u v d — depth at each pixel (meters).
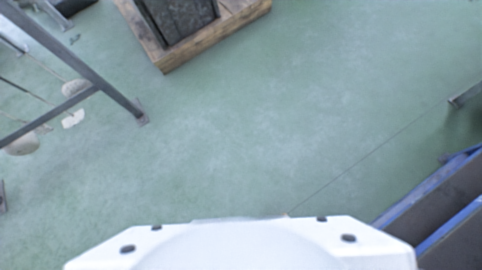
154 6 1.251
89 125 1.547
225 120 1.394
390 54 1.398
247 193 1.193
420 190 0.948
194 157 1.326
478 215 0.489
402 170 1.119
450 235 0.483
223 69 1.560
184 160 1.328
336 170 1.169
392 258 0.078
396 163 1.136
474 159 0.820
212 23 1.549
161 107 1.512
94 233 1.236
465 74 1.268
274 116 1.351
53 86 1.761
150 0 1.215
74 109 1.629
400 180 1.102
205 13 1.466
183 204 1.223
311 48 1.513
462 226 0.486
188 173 1.291
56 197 1.363
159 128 1.447
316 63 1.458
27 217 1.340
